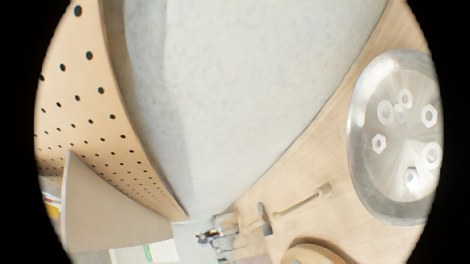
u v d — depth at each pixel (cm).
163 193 25.9
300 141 27.5
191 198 46.9
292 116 22.2
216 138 21.1
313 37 11.5
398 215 6.8
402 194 7.7
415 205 5.5
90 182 11.5
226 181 39.6
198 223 156.3
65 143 7.3
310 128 24.7
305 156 26.4
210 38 9.8
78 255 46.2
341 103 17.9
